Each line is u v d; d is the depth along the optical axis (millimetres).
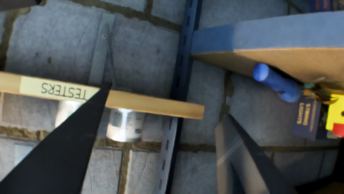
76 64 374
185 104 296
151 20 434
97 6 379
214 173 557
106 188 422
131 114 338
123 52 414
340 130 257
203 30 409
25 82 199
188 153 510
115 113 340
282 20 275
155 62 448
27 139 341
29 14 320
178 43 470
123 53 414
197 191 536
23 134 337
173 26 460
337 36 209
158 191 456
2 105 314
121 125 337
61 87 219
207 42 397
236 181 89
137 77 433
